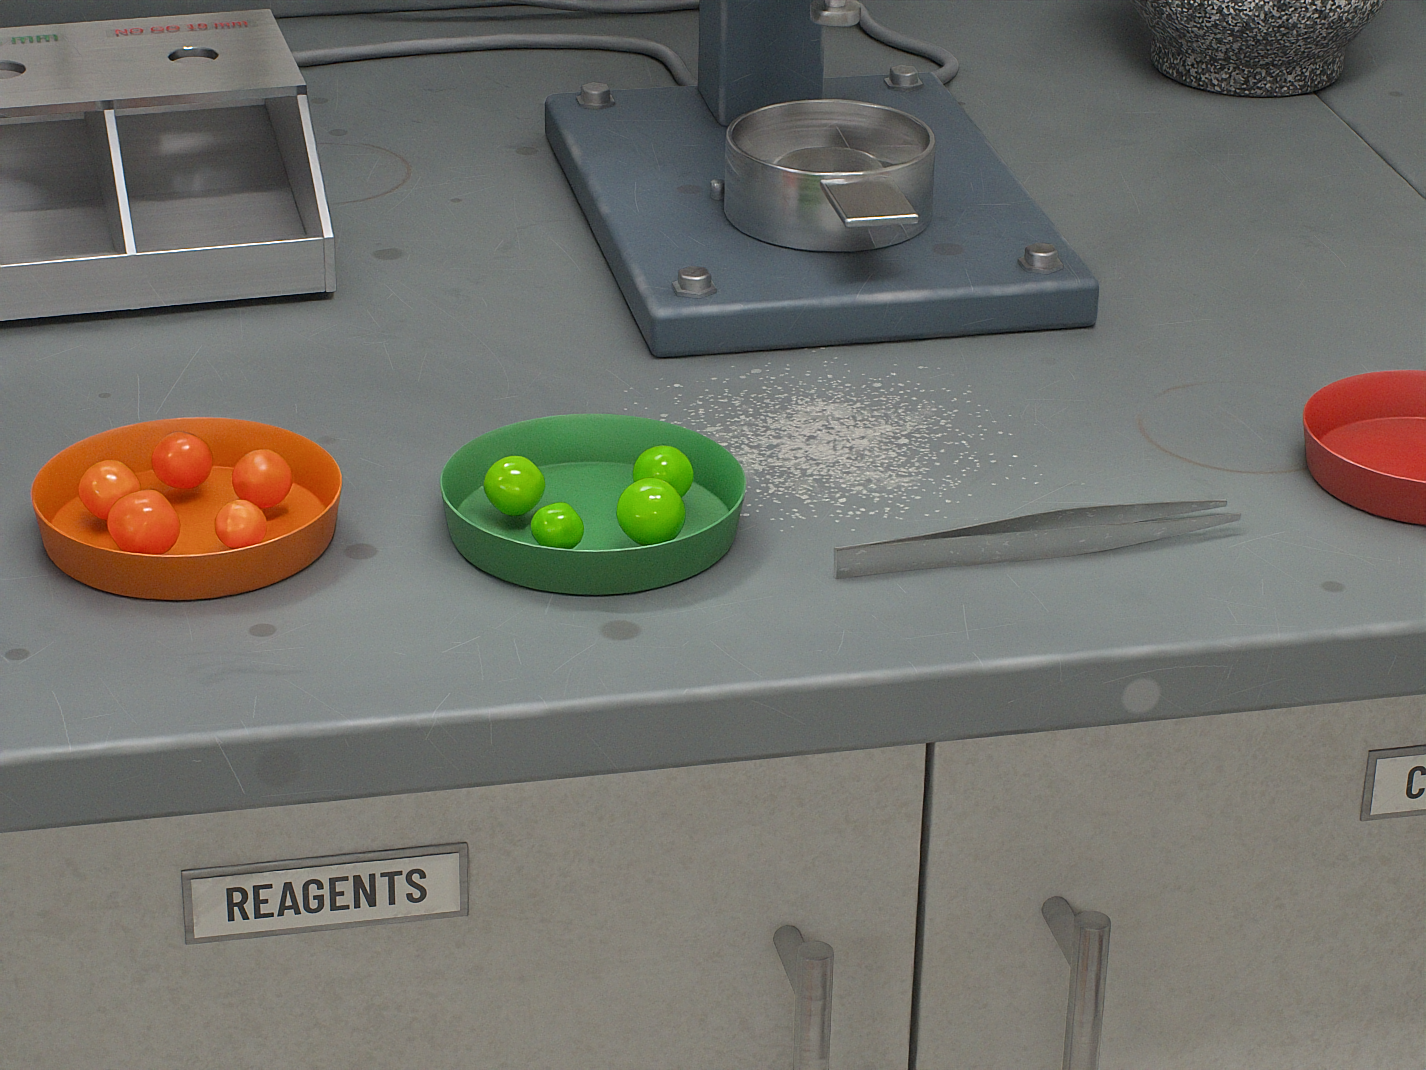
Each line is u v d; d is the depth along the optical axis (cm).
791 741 106.1
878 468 118.2
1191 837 116.8
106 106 129.7
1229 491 117.2
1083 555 112.9
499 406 122.0
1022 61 154.8
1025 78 152.8
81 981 109.9
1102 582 111.2
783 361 125.8
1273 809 117.0
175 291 127.9
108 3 155.7
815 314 126.1
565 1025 114.7
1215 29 148.6
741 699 105.0
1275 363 126.5
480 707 103.5
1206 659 108.1
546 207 138.4
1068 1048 114.6
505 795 110.1
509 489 112.5
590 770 105.0
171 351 125.5
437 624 107.9
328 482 114.2
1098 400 123.4
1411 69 155.0
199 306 129.1
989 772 113.8
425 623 108.0
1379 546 113.9
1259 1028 121.3
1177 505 114.8
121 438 115.8
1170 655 107.7
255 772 102.5
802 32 139.8
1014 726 107.6
